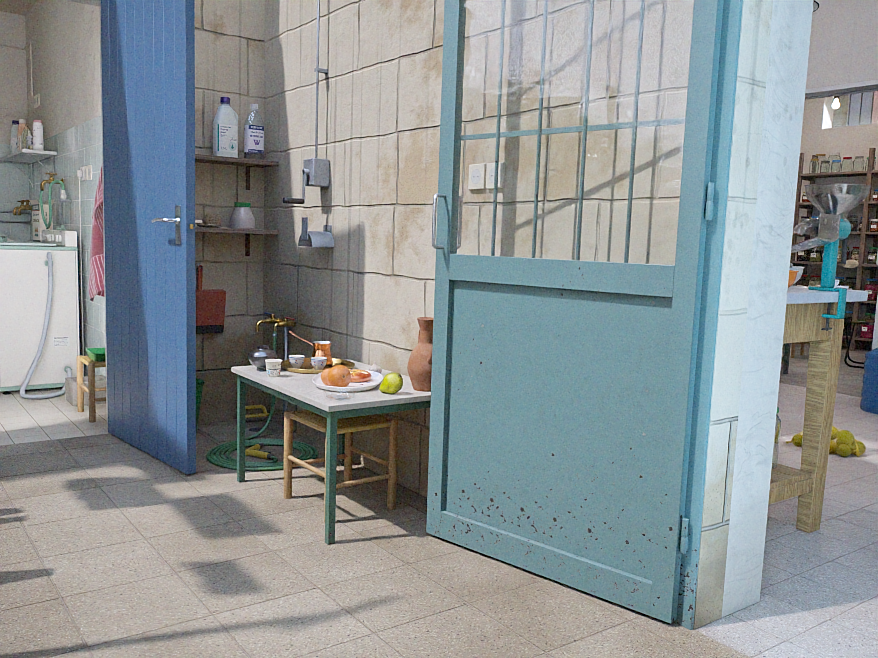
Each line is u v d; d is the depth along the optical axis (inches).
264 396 165.89
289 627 78.14
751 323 80.06
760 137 77.12
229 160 148.46
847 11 204.23
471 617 81.52
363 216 129.96
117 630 76.40
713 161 75.81
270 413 149.93
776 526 111.52
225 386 161.65
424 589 87.63
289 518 107.99
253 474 126.99
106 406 155.73
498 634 78.20
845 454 149.88
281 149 153.95
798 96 80.13
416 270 118.20
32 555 93.03
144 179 129.80
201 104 151.92
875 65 199.23
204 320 155.74
